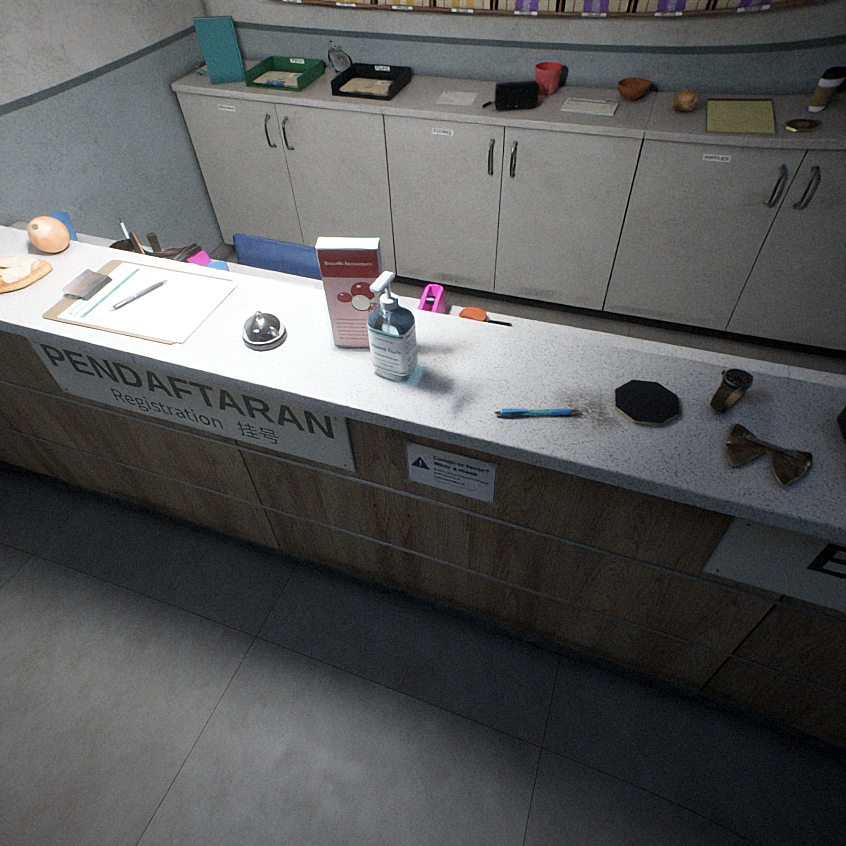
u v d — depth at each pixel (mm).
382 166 2663
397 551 1676
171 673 1795
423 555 1631
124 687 1774
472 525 1436
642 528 1212
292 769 1607
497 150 2431
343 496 1563
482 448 968
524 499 1286
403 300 1804
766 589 1200
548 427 962
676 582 1301
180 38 2758
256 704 1723
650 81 2418
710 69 2329
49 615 1942
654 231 2438
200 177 3064
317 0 2456
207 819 1544
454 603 1779
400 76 2539
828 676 1344
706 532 1151
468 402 1009
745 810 1522
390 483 1435
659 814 1514
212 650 1836
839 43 2196
